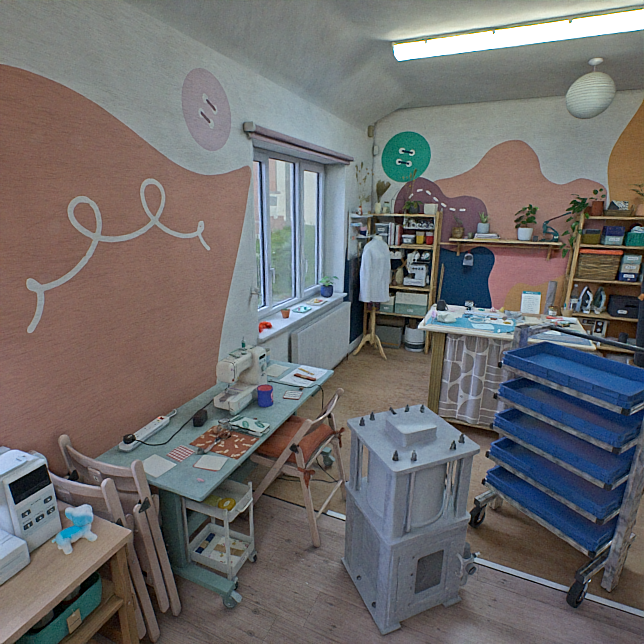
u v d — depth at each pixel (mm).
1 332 1490
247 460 2599
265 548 2259
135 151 1928
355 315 5356
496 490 2302
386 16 2575
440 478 1758
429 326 3282
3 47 1391
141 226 2011
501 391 2200
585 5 2410
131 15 1824
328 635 1804
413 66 3484
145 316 2102
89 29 1657
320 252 4670
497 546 2288
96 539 1352
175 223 2218
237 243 2763
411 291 5442
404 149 5085
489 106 4613
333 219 4615
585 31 2558
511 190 4731
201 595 1983
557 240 4552
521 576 2101
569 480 2107
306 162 4109
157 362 2217
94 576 1419
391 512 1660
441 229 5145
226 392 2249
